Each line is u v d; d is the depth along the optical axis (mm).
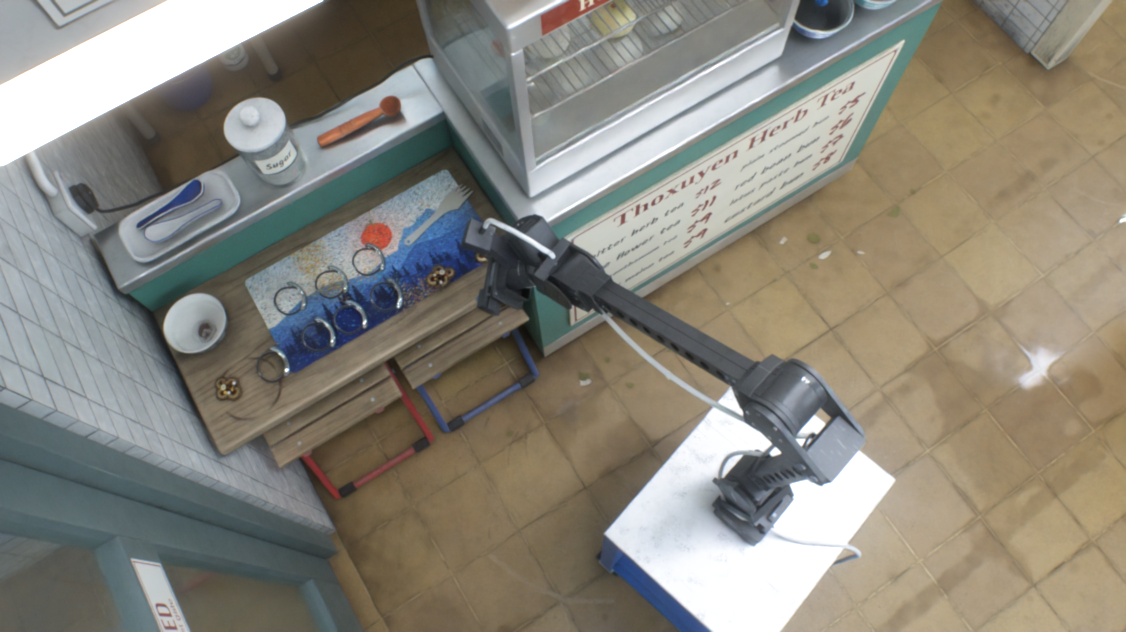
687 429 2253
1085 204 2451
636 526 1491
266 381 1568
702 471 1522
